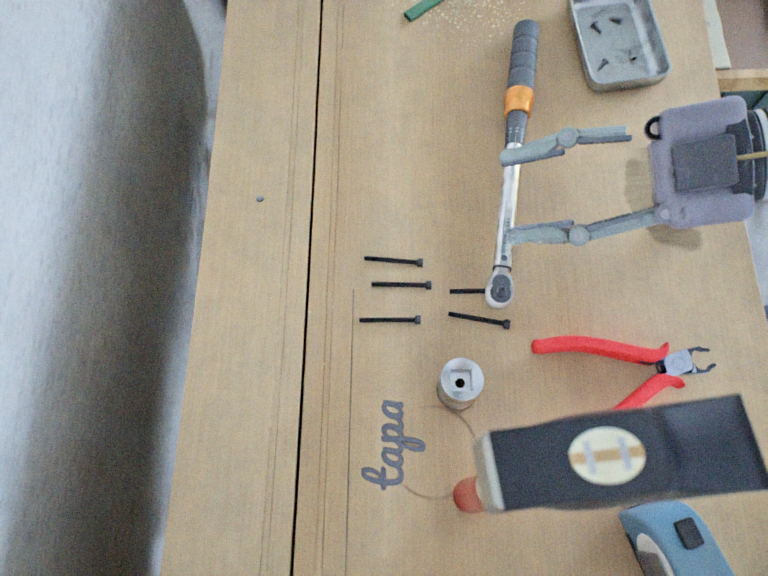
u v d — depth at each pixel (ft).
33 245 1.952
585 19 2.241
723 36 4.680
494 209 2.000
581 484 0.715
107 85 2.463
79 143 2.238
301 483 1.711
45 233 2.019
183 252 3.404
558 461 0.723
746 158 1.420
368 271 1.923
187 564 1.644
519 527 1.680
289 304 1.886
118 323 2.577
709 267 1.938
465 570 1.643
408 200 2.008
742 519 1.696
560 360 1.834
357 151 2.068
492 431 0.733
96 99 2.369
